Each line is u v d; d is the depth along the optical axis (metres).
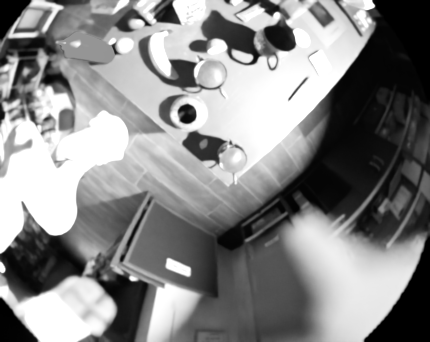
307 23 0.250
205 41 0.337
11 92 0.805
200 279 1.141
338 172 1.030
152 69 0.379
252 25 0.298
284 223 1.324
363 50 0.619
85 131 0.313
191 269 1.181
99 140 0.346
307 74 0.349
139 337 0.521
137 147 1.465
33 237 1.543
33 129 0.151
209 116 0.440
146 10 0.221
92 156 0.320
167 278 0.965
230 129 0.454
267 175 1.537
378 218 0.541
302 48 0.308
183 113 0.395
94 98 1.232
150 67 0.376
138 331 0.586
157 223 1.361
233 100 0.415
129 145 1.458
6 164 0.091
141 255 0.989
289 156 1.430
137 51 0.350
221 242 2.024
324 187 1.443
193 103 0.386
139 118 1.335
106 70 0.372
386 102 0.638
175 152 1.473
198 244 1.501
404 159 0.411
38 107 0.738
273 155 1.437
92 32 0.861
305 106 0.399
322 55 0.295
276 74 0.366
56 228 0.174
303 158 1.428
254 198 1.672
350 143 1.023
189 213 1.806
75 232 2.370
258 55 0.346
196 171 1.553
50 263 2.252
